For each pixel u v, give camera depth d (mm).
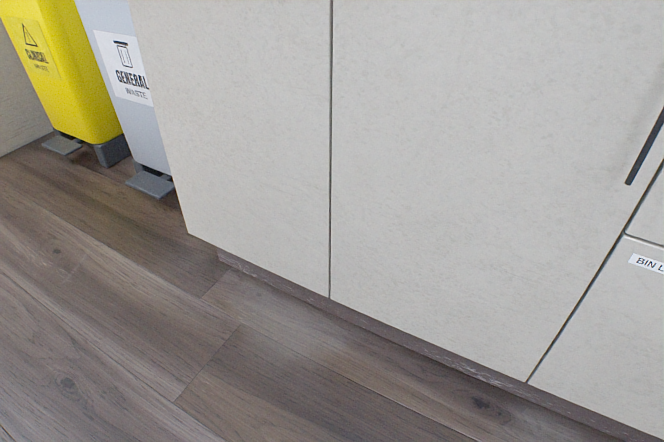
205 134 556
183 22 460
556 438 562
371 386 634
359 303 598
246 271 813
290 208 554
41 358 650
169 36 484
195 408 598
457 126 368
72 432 557
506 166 366
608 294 383
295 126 467
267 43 420
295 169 506
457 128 370
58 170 1109
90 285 782
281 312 745
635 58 267
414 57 352
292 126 469
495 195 388
